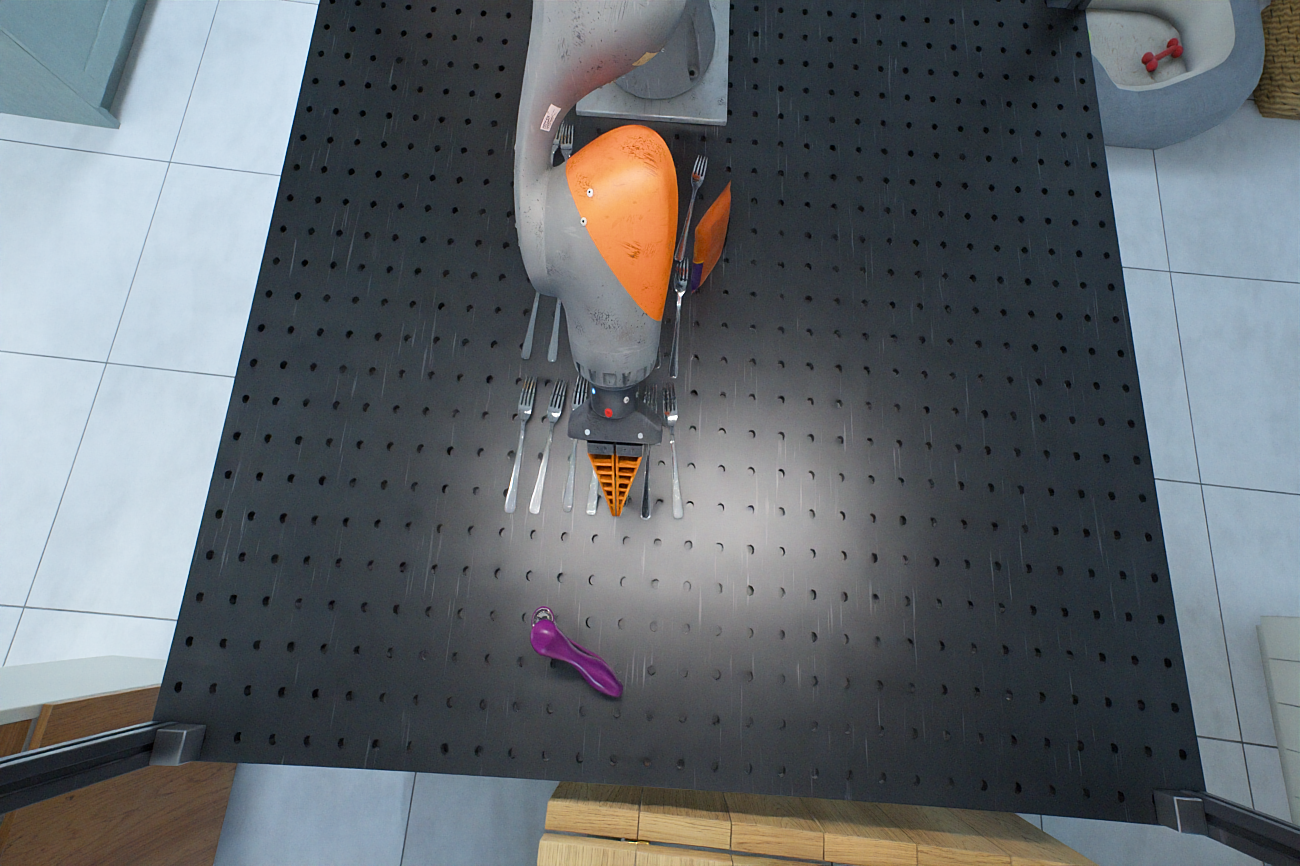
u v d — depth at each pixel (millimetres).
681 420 915
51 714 1002
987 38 1099
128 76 1979
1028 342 957
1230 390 1797
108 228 1849
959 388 936
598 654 832
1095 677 838
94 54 1832
